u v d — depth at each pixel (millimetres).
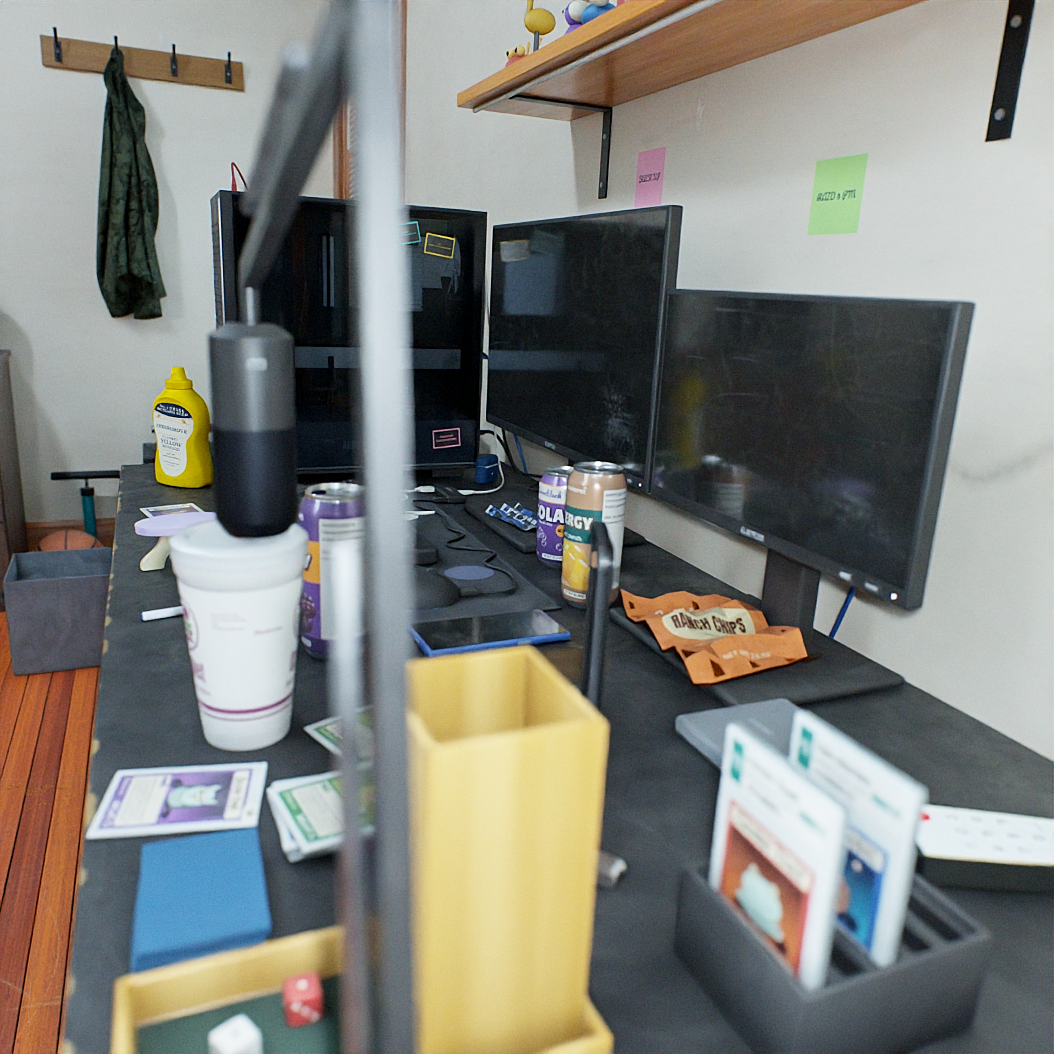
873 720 747
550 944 375
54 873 1627
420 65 2201
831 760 429
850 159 896
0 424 2740
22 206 2908
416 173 2288
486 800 342
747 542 1093
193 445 1401
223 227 1333
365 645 261
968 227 775
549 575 1081
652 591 1042
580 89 1223
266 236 426
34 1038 1280
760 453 828
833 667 822
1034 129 713
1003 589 764
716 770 657
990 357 762
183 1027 406
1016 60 719
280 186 360
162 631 858
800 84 958
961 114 775
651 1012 433
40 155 2890
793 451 785
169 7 2922
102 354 3114
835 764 427
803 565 847
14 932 1480
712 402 893
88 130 2924
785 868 401
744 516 856
